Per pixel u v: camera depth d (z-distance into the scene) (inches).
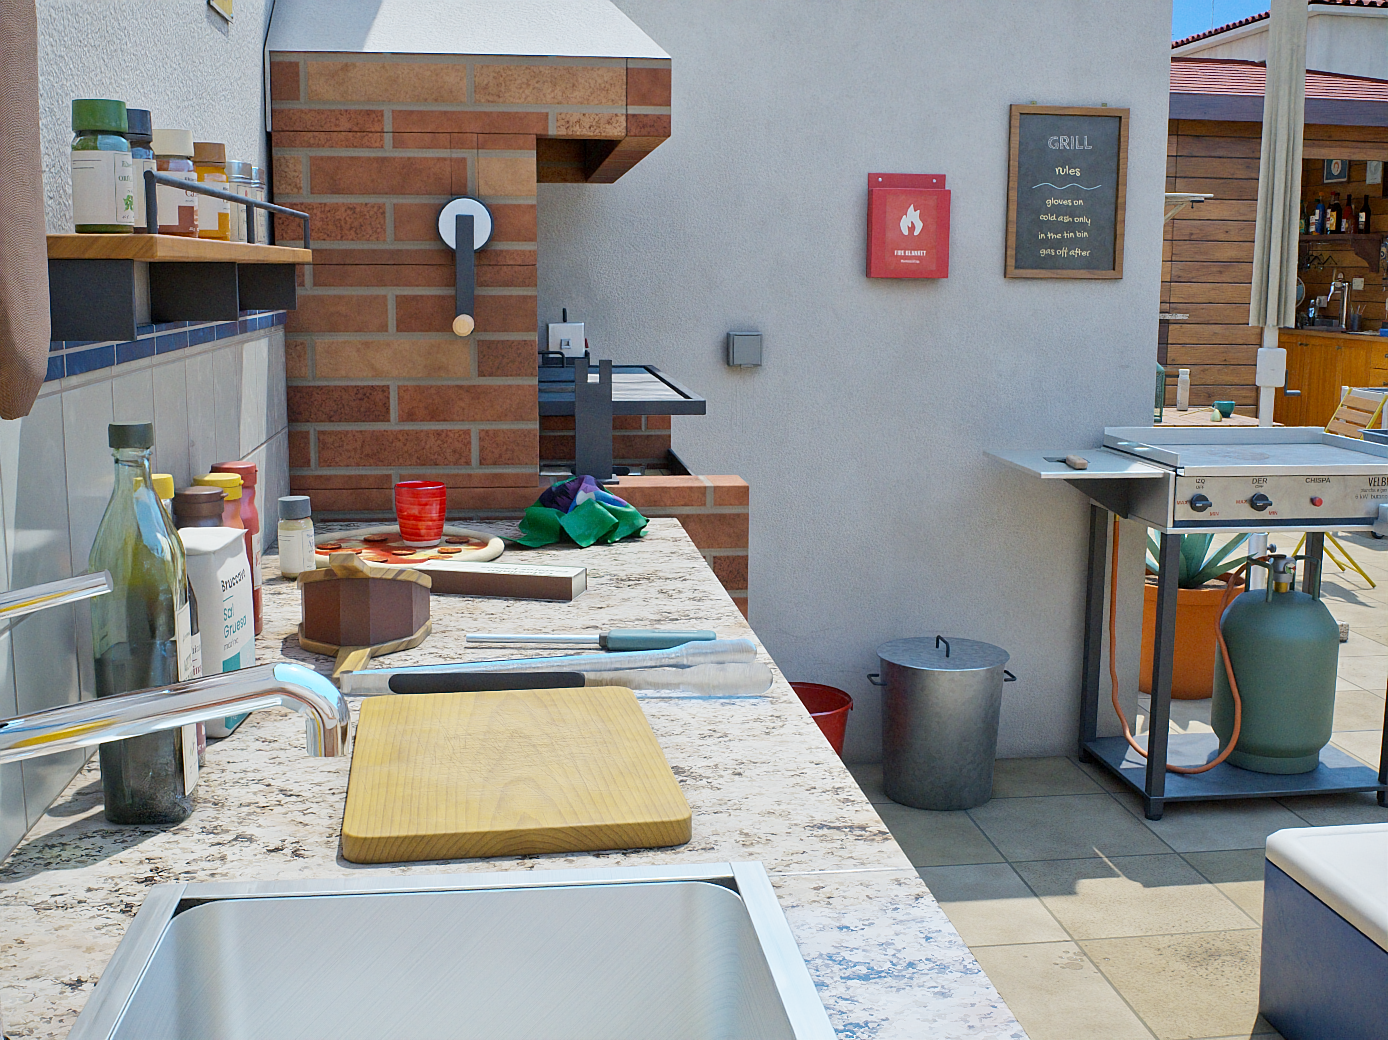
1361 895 90.35
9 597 27.04
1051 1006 103.92
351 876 38.12
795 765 47.13
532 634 61.51
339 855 39.49
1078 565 155.49
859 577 152.58
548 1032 38.20
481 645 61.88
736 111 143.46
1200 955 111.72
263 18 87.47
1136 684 158.53
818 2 142.80
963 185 147.50
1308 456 143.03
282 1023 37.23
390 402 91.40
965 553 153.65
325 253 89.48
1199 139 353.14
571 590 70.16
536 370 92.26
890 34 144.18
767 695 54.92
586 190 142.82
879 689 154.80
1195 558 179.03
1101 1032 100.25
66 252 41.95
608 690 52.59
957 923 117.44
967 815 141.09
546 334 139.40
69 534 45.09
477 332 91.41
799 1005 31.34
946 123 146.29
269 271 75.47
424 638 62.64
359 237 89.59
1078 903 121.20
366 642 59.77
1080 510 154.55
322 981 37.19
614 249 144.07
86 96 50.22
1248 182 356.43
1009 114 146.95
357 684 54.56
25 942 33.97
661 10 141.03
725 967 37.87
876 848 40.33
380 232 89.70
